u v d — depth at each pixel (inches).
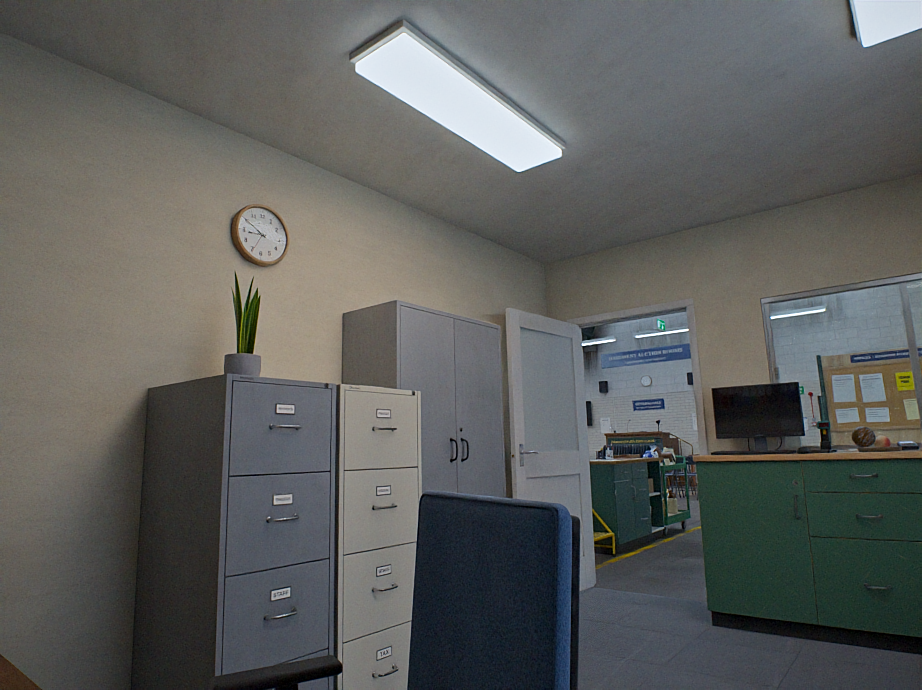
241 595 74.22
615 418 645.60
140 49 87.37
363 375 118.86
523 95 102.17
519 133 109.00
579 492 173.88
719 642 119.78
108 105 93.13
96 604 82.25
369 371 117.86
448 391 124.01
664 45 89.51
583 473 175.92
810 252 146.72
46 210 84.22
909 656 106.22
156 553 83.47
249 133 112.20
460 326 130.26
